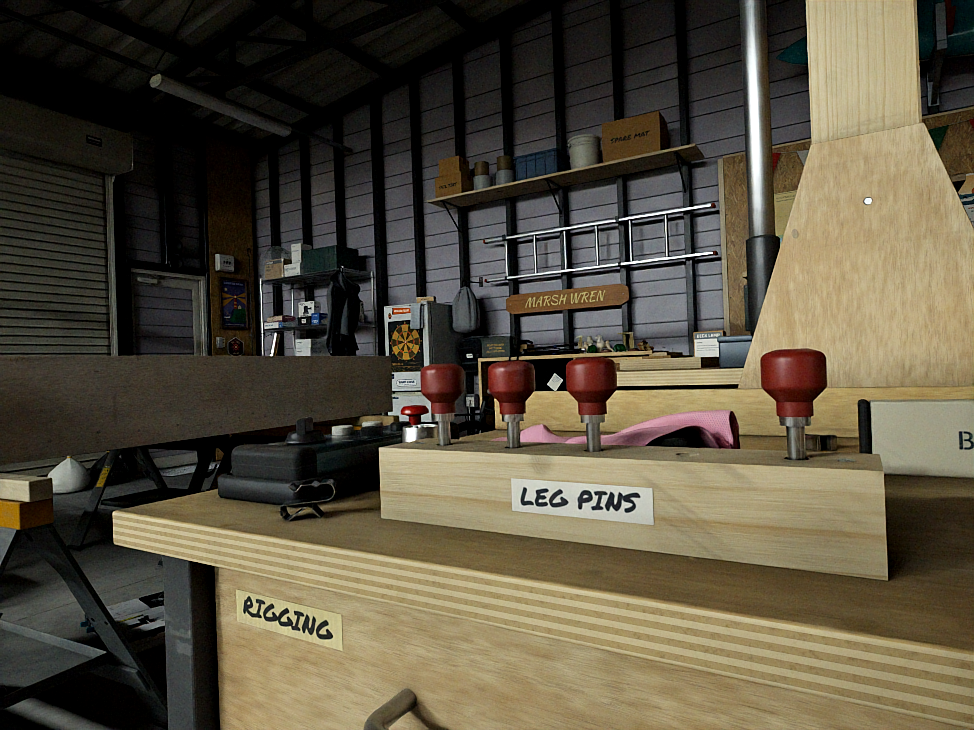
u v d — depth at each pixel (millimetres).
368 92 6249
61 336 5408
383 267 6229
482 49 5663
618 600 218
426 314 5199
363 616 328
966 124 3769
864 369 633
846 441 580
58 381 1686
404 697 306
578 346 5004
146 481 5551
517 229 5498
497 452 307
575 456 284
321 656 345
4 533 1297
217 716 395
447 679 300
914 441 406
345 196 6564
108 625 1455
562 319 5283
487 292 5667
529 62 5416
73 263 5505
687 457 269
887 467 414
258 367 2306
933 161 601
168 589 394
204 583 391
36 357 1640
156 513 378
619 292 4898
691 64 4704
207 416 2102
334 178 6507
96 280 5663
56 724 1650
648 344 4472
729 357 1435
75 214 5534
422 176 6035
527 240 5448
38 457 1635
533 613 236
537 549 276
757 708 228
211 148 6771
